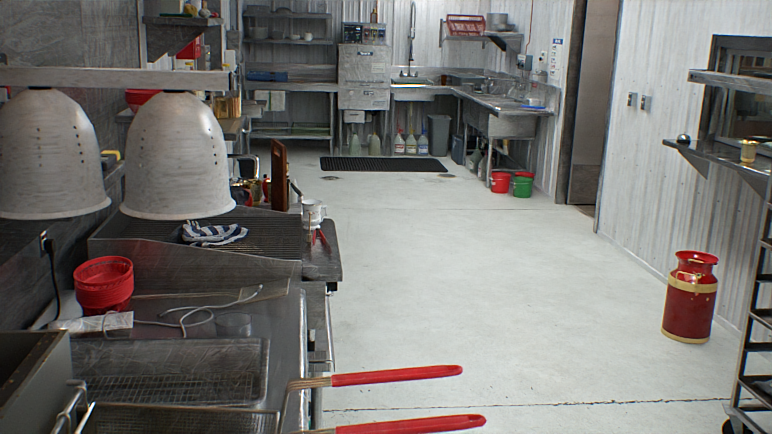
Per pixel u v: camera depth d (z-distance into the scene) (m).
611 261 5.619
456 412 3.365
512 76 8.714
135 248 2.319
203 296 2.243
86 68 1.378
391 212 6.806
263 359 1.627
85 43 2.562
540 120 7.846
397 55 9.962
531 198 7.557
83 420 1.278
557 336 4.228
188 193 1.380
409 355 3.920
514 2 8.826
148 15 3.643
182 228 2.693
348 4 9.711
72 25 2.415
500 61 9.449
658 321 4.499
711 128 4.633
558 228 6.477
